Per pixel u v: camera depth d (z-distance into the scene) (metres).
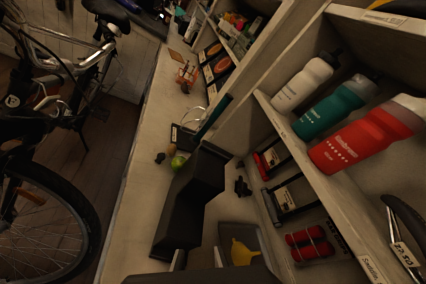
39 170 0.484
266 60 0.676
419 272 0.267
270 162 0.684
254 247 0.556
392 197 0.314
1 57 1.343
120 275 0.332
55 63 0.367
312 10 0.562
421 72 0.325
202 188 0.370
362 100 0.348
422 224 0.268
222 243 0.500
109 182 1.181
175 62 1.289
